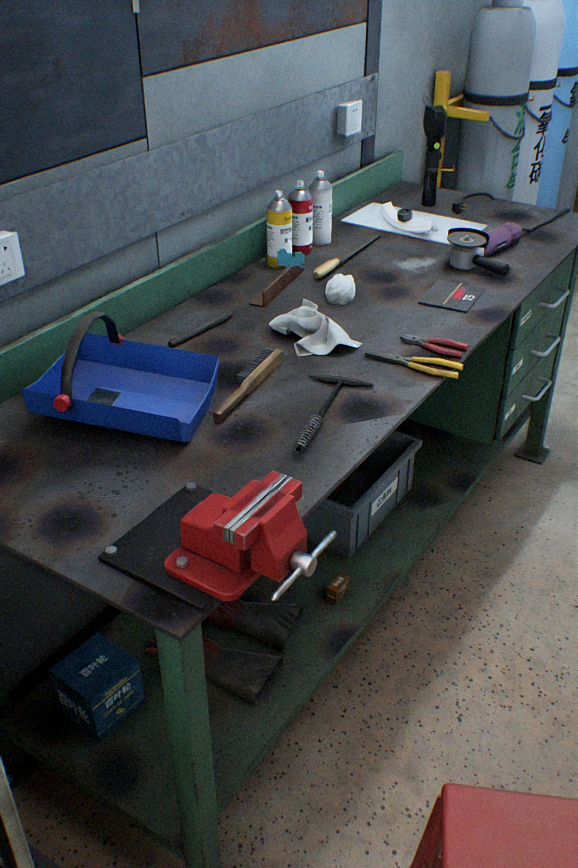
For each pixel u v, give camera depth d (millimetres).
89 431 1556
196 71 1880
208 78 1921
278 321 1863
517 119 2938
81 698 1715
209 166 2009
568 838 1314
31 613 1967
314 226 2305
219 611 2044
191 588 1194
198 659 1282
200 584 1183
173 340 1827
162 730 1791
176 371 1647
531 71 3064
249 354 1806
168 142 1873
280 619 2017
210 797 1476
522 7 2842
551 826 1331
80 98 1627
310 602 2106
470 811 1352
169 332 1895
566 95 3356
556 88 3331
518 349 2307
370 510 2252
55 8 1516
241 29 1964
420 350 1818
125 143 1774
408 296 2053
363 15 2391
